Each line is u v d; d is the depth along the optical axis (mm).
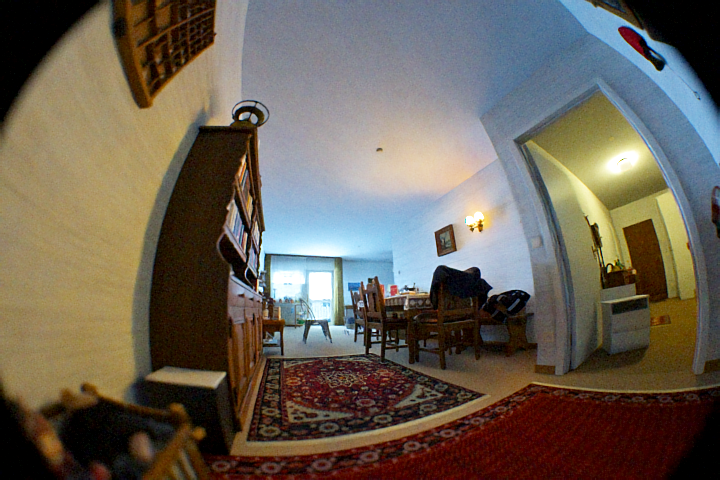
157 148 600
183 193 849
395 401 1125
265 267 6850
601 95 928
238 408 775
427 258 3910
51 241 186
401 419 887
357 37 990
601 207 2943
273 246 6212
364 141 2262
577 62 633
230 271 870
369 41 1029
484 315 2175
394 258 5080
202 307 783
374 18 814
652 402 255
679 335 535
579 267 1272
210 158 932
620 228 3163
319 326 7158
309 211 4064
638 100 370
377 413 974
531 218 1398
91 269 350
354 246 6508
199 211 864
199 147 920
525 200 1439
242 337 1067
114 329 437
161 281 737
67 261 248
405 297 2101
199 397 534
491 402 926
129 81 257
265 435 688
